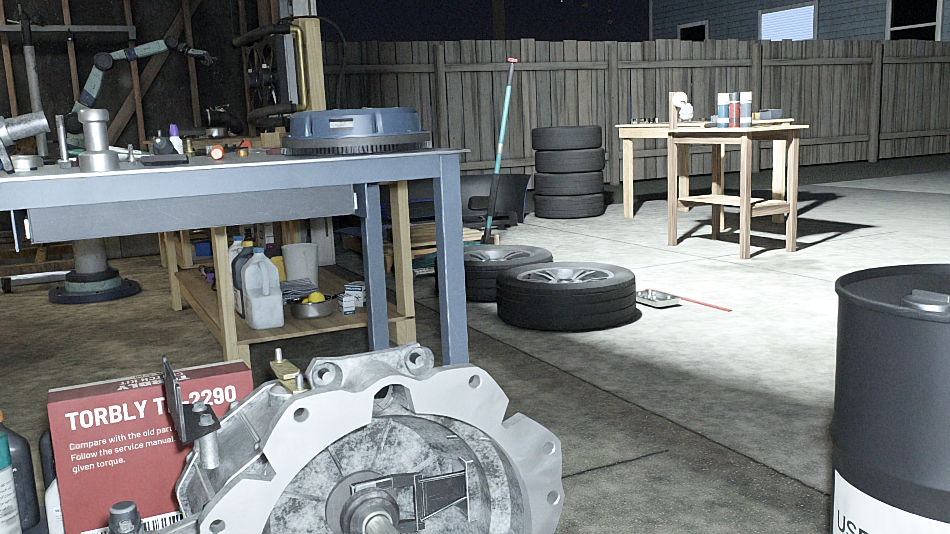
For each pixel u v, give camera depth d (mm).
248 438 974
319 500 889
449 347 1515
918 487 1047
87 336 3881
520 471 848
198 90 6419
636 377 2925
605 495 2035
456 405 805
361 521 865
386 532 831
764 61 11784
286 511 881
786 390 2723
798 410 2541
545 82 10371
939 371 1013
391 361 835
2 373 3332
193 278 4122
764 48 11809
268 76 3723
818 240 5654
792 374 2881
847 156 12823
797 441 2308
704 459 2218
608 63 10663
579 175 7337
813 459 2187
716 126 5445
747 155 4977
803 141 12321
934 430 1027
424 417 855
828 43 12322
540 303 3565
